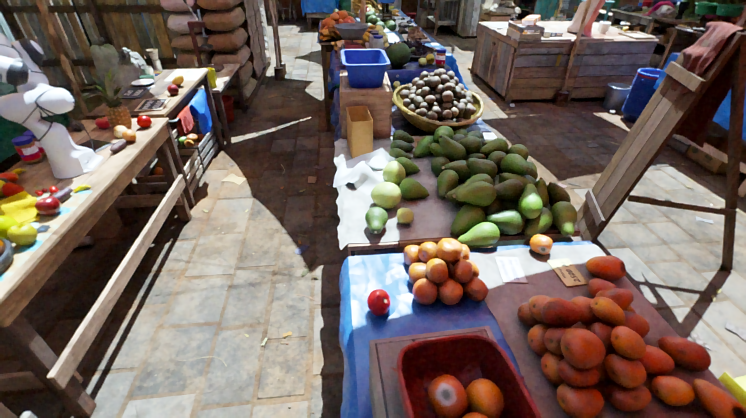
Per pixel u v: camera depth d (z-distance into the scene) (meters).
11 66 1.389
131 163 1.921
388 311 1.090
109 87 2.029
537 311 0.956
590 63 4.609
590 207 2.512
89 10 4.633
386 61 1.940
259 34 5.248
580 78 4.708
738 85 1.764
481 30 5.444
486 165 1.496
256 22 5.158
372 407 0.826
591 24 4.668
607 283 1.107
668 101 2.032
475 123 2.279
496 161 1.597
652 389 0.881
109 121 2.115
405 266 1.245
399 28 4.725
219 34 4.139
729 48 1.695
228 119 4.142
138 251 1.943
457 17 8.344
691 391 0.854
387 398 0.681
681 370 0.943
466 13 8.021
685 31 5.367
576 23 4.754
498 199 1.424
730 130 1.915
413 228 1.415
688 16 5.938
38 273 1.301
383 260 1.268
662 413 0.854
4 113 1.501
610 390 0.858
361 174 1.639
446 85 2.091
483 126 2.242
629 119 4.315
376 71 1.913
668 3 5.863
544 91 4.753
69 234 1.459
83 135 2.108
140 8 4.680
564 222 1.367
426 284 1.078
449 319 1.069
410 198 1.552
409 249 1.215
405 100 2.179
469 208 1.362
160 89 2.765
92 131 2.153
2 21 4.694
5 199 1.520
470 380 0.708
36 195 1.596
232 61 4.262
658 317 1.079
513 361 0.962
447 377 0.645
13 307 1.197
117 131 2.054
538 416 0.557
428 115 2.052
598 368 0.897
